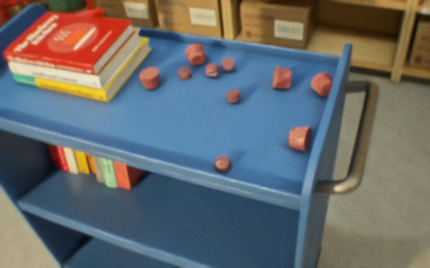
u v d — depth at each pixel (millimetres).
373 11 2294
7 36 1016
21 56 882
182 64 946
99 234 1070
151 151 772
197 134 790
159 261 1419
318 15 2444
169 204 1134
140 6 2523
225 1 2266
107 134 814
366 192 1753
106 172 1168
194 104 849
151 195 1164
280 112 809
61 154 1224
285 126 782
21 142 1134
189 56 919
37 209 1131
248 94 854
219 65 930
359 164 682
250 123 797
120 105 870
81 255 1444
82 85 884
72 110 874
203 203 1133
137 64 959
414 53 2065
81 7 2712
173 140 786
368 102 780
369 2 1959
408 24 1955
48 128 843
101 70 852
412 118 2019
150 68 896
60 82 899
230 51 963
